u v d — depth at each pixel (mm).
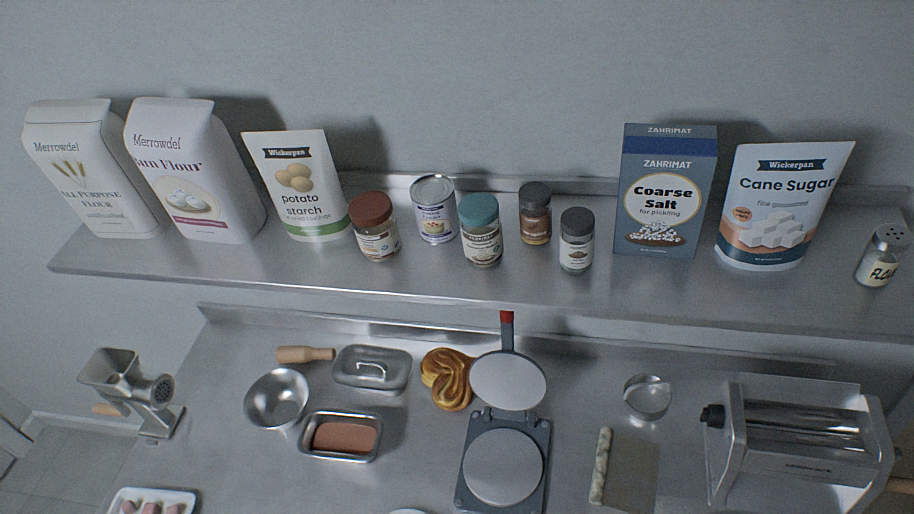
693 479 1155
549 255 936
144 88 1058
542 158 995
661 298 855
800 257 853
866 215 907
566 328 1326
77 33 1000
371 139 1039
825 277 843
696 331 1243
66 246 1103
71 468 2342
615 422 1251
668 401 1261
